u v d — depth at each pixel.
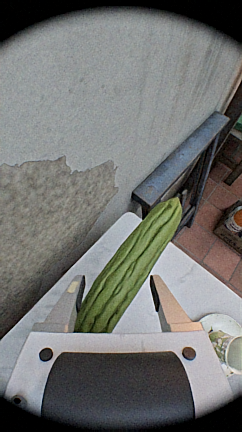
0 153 0.139
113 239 0.366
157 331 0.301
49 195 0.225
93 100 0.180
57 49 0.118
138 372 0.054
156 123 0.332
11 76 0.108
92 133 0.214
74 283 0.149
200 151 0.549
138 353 0.066
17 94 0.120
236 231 1.070
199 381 0.064
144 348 0.079
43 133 0.161
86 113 0.185
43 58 0.115
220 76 0.439
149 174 0.505
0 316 0.324
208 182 1.375
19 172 0.167
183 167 0.519
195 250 1.150
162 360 0.060
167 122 0.369
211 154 0.721
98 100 0.186
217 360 0.072
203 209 1.275
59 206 0.258
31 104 0.133
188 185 1.161
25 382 0.063
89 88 0.166
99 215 0.403
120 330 0.300
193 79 0.327
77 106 0.170
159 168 0.514
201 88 0.391
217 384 0.062
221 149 1.206
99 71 0.161
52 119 0.158
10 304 0.328
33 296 0.398
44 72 0.123
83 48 0.132
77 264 0.343
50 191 0.222
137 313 0.312
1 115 0.121
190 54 0.257
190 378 0.066
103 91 0.182
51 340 0.082
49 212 0.248
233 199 1.322
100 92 0.180
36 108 0.139
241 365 0.226
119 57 0.166
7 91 0.113
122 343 0.082
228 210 1.205
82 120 0.188
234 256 1.142
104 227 0.489
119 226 0.378
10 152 0.146
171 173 0.508
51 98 0.143
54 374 0.053
